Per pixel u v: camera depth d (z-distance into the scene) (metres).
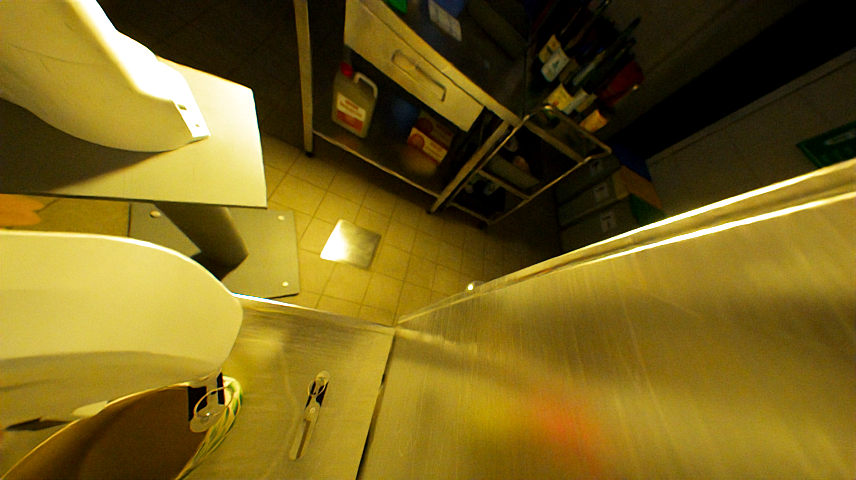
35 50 0.389
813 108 1.866
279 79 1.554
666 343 0.111
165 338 0.112
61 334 0.094
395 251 1.473
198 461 0.269
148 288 0.111
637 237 0.134
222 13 1.546
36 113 0.472
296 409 0.343
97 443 0.277
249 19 1.617
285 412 0.338
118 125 0.472
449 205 1.694
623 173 2.114
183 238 1.046
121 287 0.106
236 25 1.558
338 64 1.843
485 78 1.000
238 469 0.309
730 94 2.504
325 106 1.362
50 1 0.363
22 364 0.089
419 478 0.230
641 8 2.597
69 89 0.426
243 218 1.158
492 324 0.208
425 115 1.564
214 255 0.964
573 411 0.132
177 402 0.302
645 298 0.122
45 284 0.099
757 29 2.529
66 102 0.441
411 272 1.471
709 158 2.138
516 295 0.194
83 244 0.109
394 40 0.886
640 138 2.997
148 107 0.475
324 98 1.380
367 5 0.827
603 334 0.131
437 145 1.524
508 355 0.180
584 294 0.146
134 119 0.474
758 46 2.521
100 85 0.429
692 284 0.111
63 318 0.096
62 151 0.470
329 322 0.389
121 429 0.284
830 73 1.899
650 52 2.835
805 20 2.379
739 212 0.110
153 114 0.484
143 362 0.107
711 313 0.105
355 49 0.931
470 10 1.091
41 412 0.126
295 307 0.375
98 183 0.469
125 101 0.454
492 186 1.752
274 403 0.336
